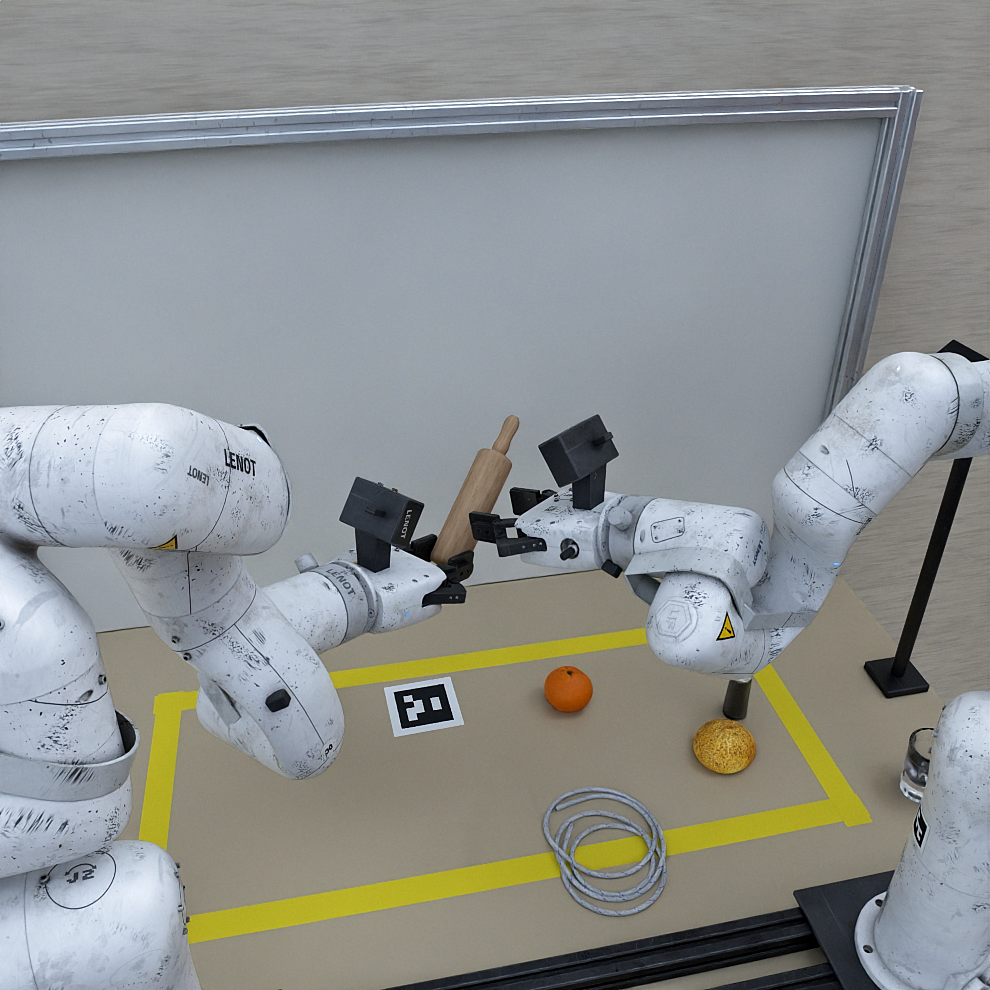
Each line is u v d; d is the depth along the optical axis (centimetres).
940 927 79.9
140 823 105.9
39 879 59.6
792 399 135.3
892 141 114.2
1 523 54.4
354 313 115.5
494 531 97.6
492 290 117.4
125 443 52.0
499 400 125.9
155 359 113.5
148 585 69.0
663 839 103.4
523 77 110.3
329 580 87.2
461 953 93.1
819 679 124.9
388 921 96.0
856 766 112.6
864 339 128.7
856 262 124.7
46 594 54.4
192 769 112.4
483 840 104.2
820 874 100.4
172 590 69.4
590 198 113.7
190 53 101.5
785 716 119.4
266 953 93.0
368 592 89.8
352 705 121.2
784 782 110.7
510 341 121.6
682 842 103.9
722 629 80.4
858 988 86.1
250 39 102.1
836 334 130.9
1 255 103.6
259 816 106.8
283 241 109.1
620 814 107.1
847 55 116.9
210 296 110.8
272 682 74.8
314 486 127.2
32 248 103.9
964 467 106.0
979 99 123.6
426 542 104.7
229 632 73.6
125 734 61.8
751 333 128.1
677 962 89.2
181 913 62.6
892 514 160.2
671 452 135.9
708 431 135.3
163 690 123.3
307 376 118.6
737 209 118.2
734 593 81.3
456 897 98.3
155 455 52.3
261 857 102.3
